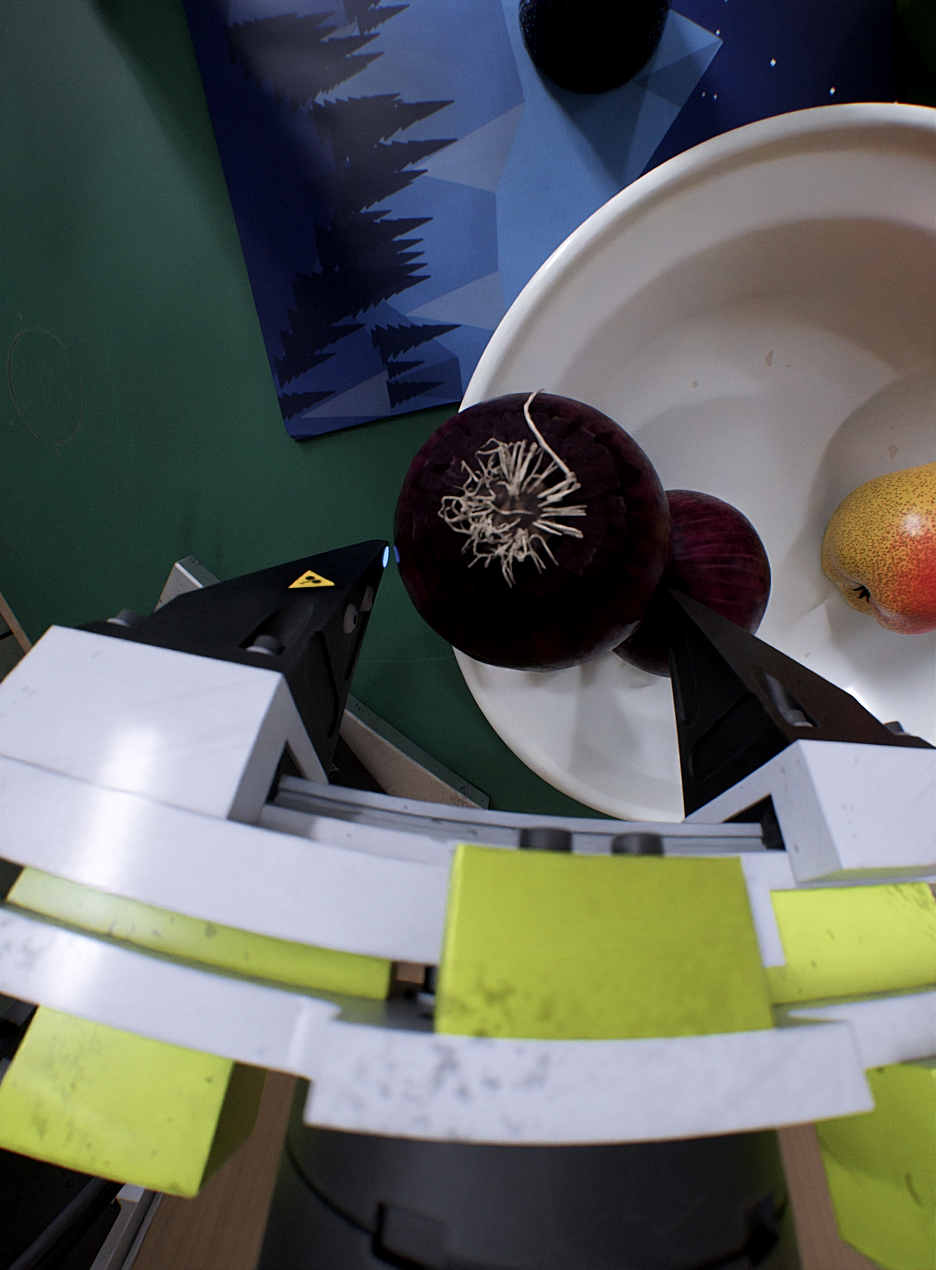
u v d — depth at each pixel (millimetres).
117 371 182
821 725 66
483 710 181
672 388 163
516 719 188
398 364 173
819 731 64
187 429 195
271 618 71
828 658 210
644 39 99
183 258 157
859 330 135
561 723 195
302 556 222
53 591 252
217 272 160
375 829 52
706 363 156
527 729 191
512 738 186
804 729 64
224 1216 327
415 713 262
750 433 167
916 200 91
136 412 192
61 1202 91
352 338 169
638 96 118
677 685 103
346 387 179
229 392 185
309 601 77
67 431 198
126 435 198
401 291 159
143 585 241
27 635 276
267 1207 335
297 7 110
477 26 111
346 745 256
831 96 109
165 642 57
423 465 93
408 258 153
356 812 59
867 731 66
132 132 133
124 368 181
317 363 175
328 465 199
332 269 156
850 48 101
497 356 120
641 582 90
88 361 180
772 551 190
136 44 117
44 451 205
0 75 121
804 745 58
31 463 209
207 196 145
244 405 188
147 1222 318
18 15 111
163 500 214
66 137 133
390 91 123
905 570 127
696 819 82
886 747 60
